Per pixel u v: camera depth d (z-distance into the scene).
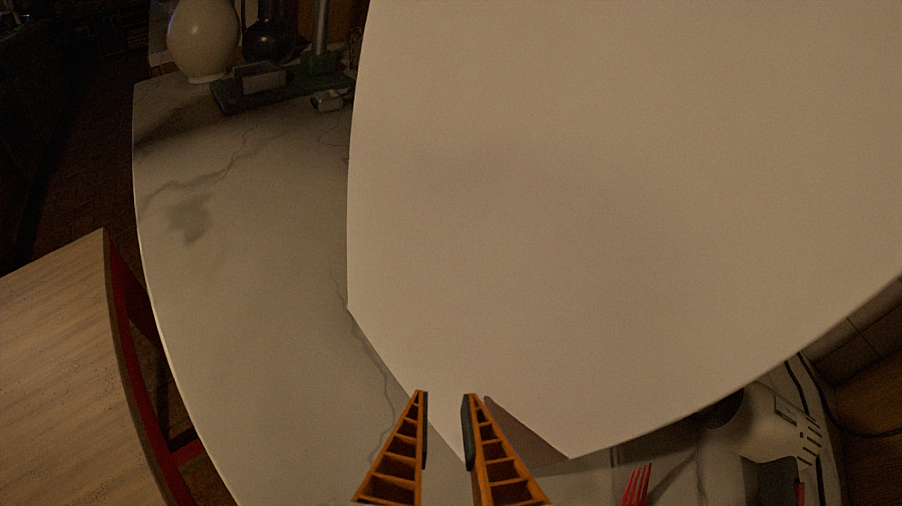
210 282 0.220
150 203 0.250
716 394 0.051
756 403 0.179
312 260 0.265
